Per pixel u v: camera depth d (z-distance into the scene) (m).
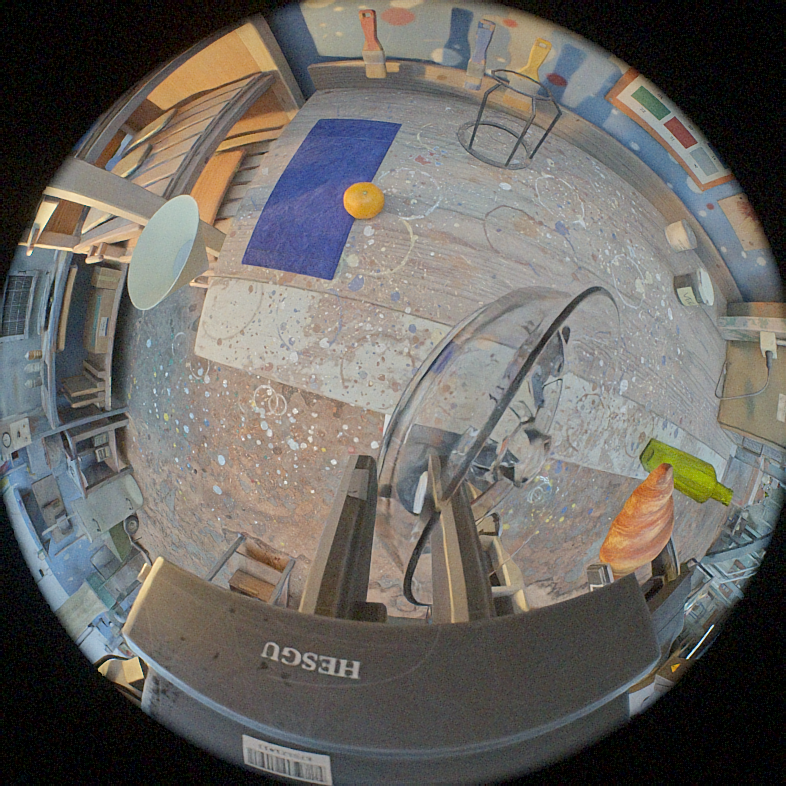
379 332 0.365
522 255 0.337
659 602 0.064
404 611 1.480
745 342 0.203
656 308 0.326
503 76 0.187
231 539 1.454
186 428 1.339
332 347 0.371
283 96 0.278
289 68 0.191
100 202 0.094
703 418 0.349
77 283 0.758
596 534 1.335
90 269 0.855
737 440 0.286
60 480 0.738
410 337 0.364
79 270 0.725
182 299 1.217
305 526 1.387
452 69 0.190
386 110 0.295
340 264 0.352
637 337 0.341
